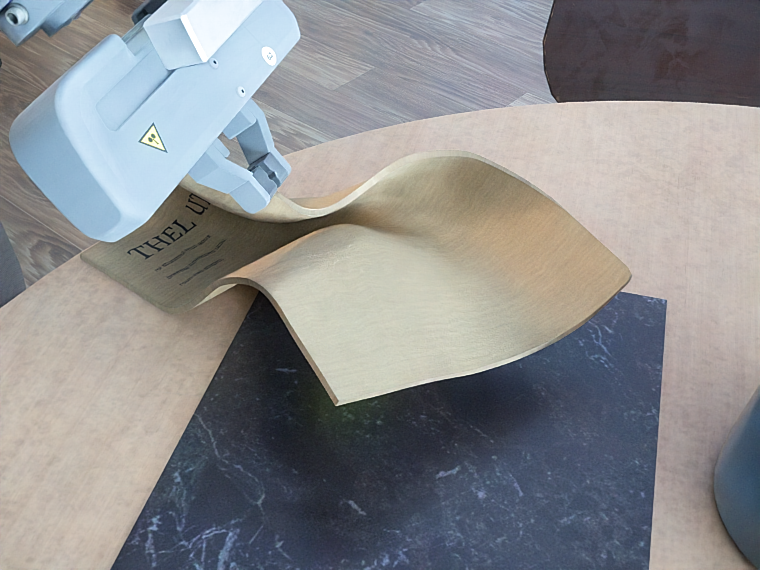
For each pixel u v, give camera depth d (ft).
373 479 1.788
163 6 1.617
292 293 1.739
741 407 1.947
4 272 2.786
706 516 1.752
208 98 1.801
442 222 2.096
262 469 1.798
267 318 2.093
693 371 2.017
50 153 1.591
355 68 7.849
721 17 3.796
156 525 1.703
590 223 2.375
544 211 1.998
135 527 1.698
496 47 8.171
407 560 1.665
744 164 2.580
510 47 8.177
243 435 1.856
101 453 1.819
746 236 2.354
